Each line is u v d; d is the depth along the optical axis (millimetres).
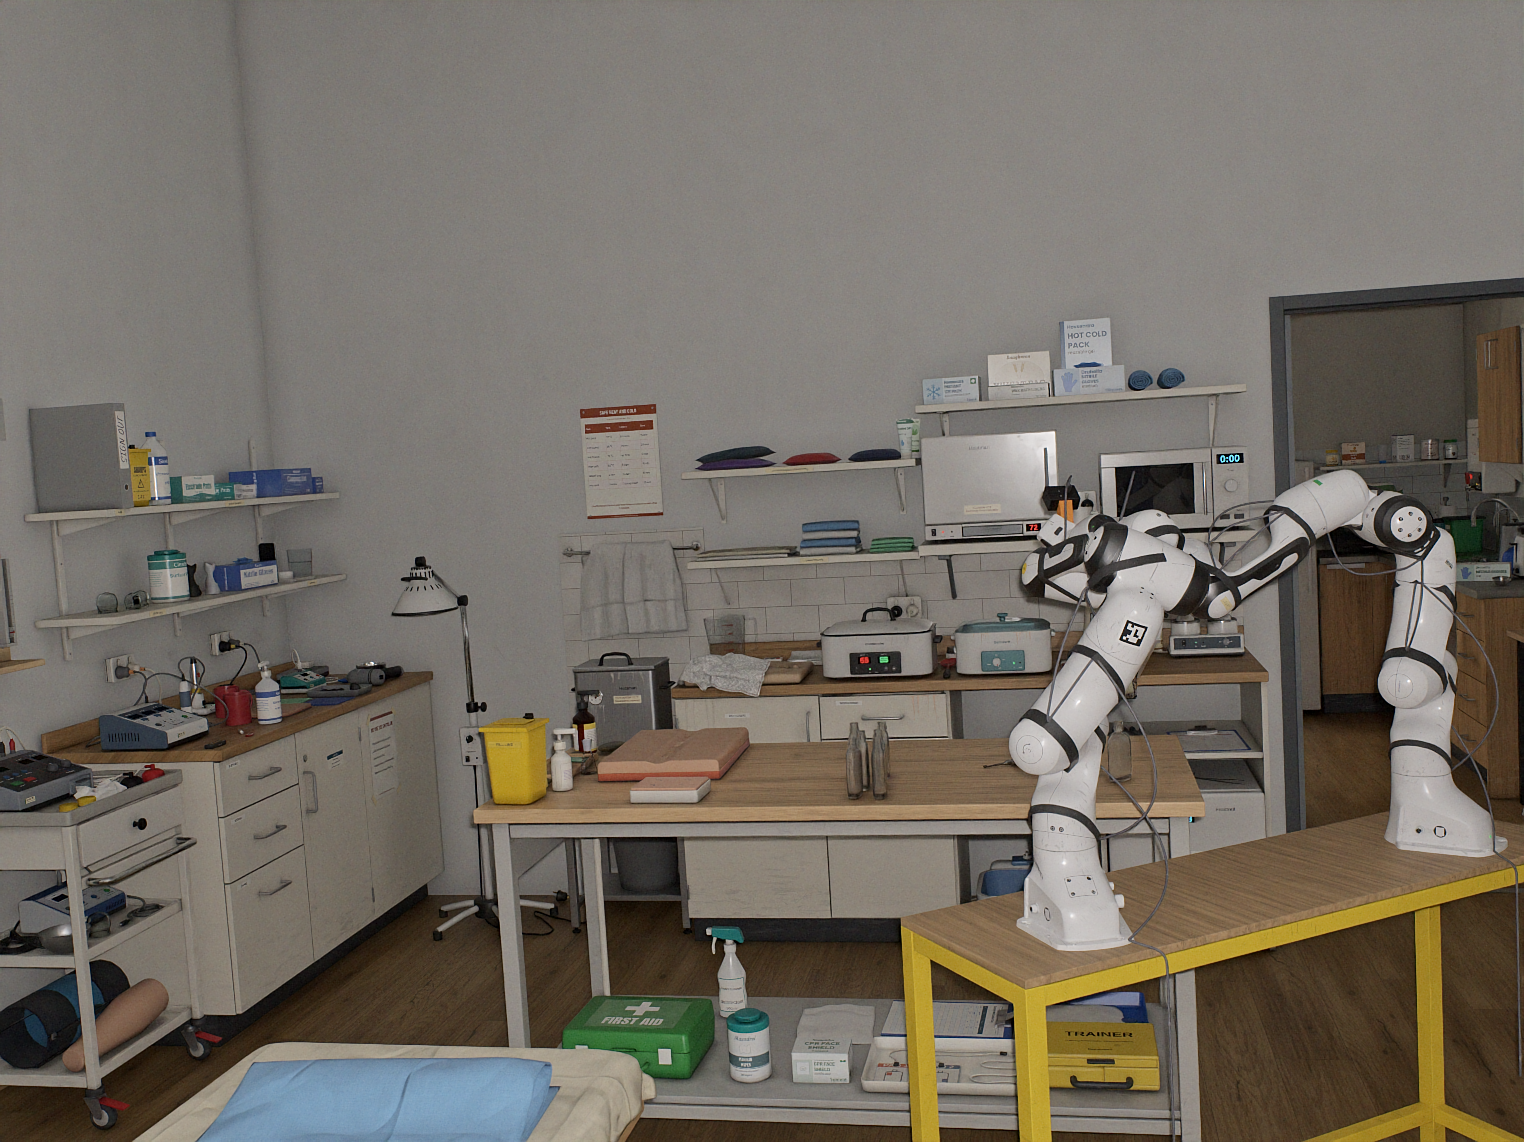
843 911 4890
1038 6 5070
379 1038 4365
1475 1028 3965
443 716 5748
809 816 3168
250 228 5699
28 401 4421
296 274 5703
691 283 5398
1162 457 4733
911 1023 2663
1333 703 8364
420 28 5514
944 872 4811
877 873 4856
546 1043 4250
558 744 3455
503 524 5627
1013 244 5159
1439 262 4892
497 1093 2160
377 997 4711
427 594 4915
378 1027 4453
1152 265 5073
